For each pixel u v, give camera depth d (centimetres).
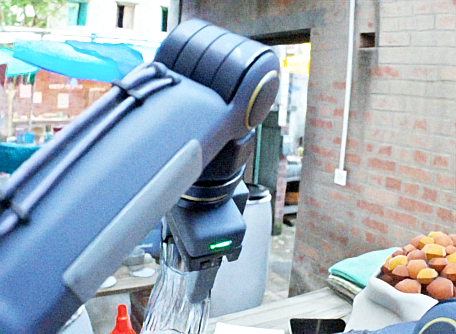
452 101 183.3
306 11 270.1
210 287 38.5
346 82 244.4
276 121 460.5
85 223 18.3
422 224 201.4
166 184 21.3
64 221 17.7
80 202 18.3
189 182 23.7
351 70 240.2
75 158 18.9
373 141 229.1
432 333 29.0
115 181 19.5
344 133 243.9
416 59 199.7
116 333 83.5
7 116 1064.3
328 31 254.2
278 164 461.1
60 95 1133.7
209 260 34.7
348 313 115.9
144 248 371.3
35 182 18.4
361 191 238.2
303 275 285.2
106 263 19.4
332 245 260.0
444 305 29.8
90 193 18.6
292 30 286.8
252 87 24.8
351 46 234.6
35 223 17.1
